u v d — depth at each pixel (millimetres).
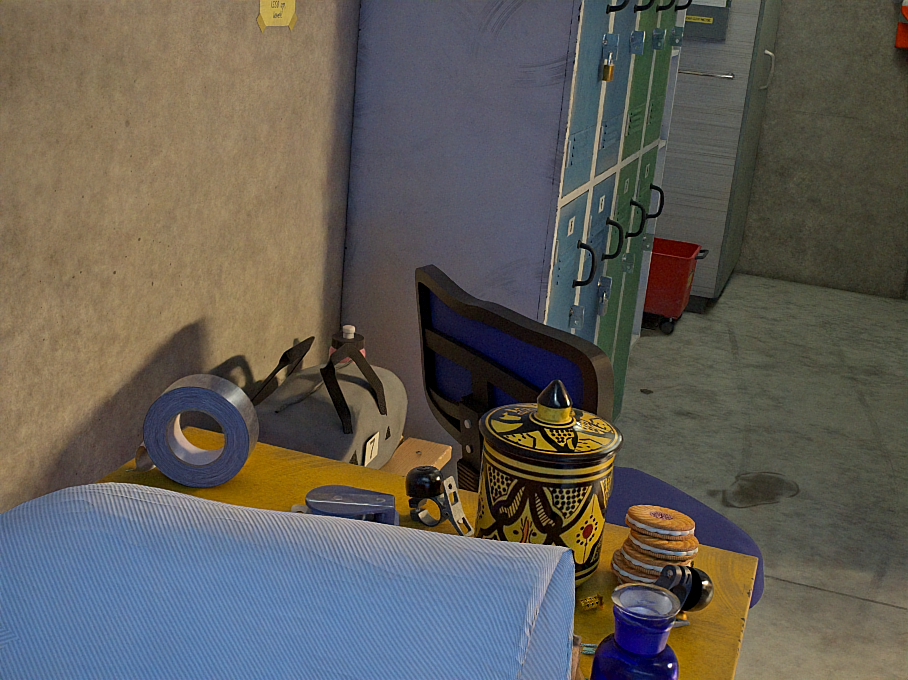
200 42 1797
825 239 5797
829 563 2988
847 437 3866
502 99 2280
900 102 5517
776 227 5860
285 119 2115
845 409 4130
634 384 4183
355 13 2316
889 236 5693
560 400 951
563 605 414
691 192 5036
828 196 5738
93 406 1703
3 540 423
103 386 1718
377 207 2428
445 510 1057
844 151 5658
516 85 2264
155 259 1789
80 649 404
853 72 5551
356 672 394
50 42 1465
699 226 5063
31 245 1503
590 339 2907
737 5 4773
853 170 5667
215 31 1832
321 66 2215
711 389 4207
